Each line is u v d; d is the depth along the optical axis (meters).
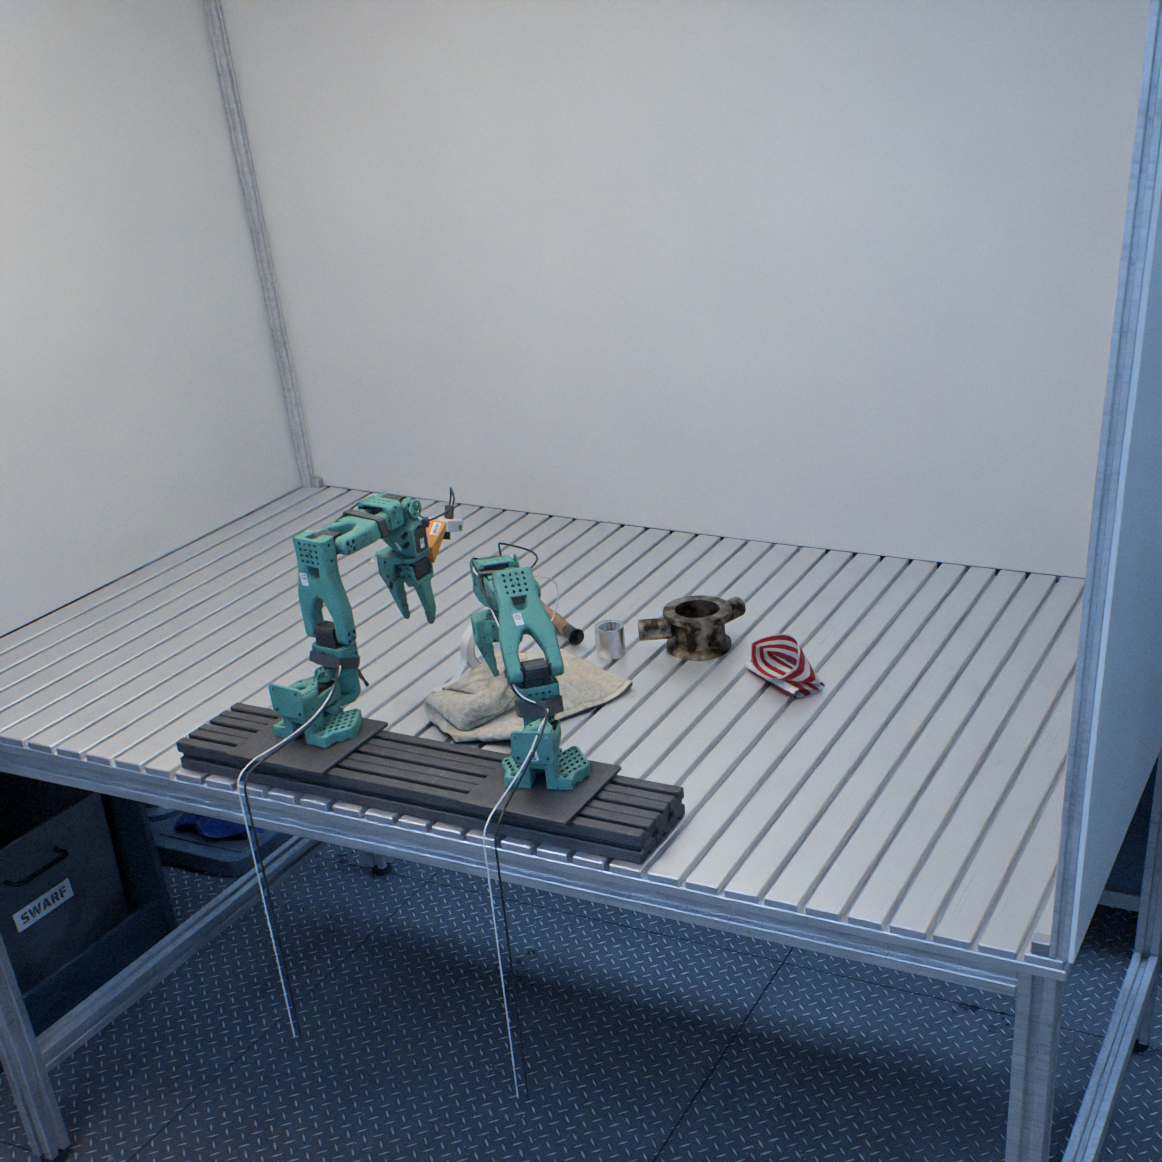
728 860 1.806
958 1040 2.878
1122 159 2.176
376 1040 2.949
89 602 2.559
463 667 2.245
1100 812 1.589
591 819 1.821
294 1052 2.930
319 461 3.011
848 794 1.927
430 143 2.591
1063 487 2.427
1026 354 2.353
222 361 2.784
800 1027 2.928
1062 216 2.241
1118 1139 2.642
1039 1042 1.688
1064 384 2.351
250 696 2.247
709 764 2.009
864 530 2.601
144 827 3.124
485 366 2.752
